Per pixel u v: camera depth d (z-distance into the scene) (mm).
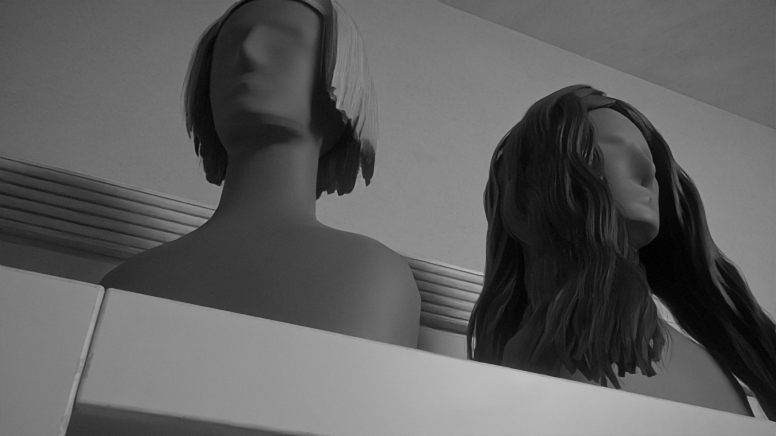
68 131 1049
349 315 524
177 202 1028
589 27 1694
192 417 383
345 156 832
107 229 967
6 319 370
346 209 1187
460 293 1153
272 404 405
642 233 804
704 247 798
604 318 611
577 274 682
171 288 555
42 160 1006
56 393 361
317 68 711
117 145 1071
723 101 1891
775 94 1869
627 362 566
